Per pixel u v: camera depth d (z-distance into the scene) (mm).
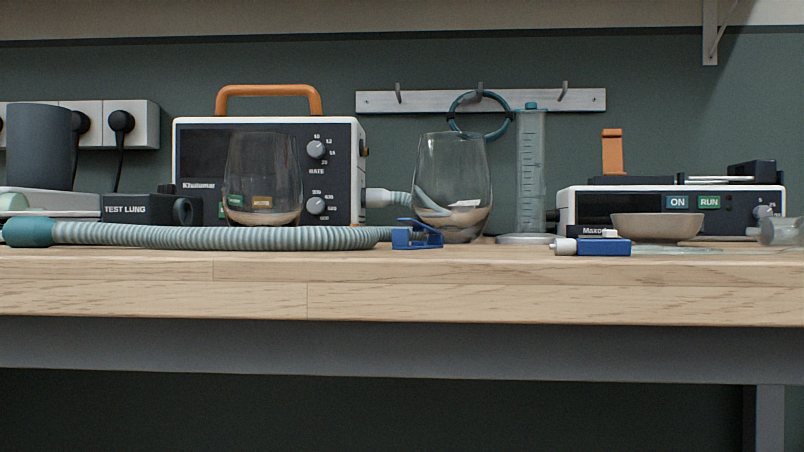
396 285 372
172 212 588
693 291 359
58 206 880
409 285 372
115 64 1113
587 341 402
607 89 1047
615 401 1047
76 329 429
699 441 1037
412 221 501
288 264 377
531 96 1045
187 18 1102
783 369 393
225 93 838
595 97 1037
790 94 1024
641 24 1042
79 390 1120
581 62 1050
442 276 370
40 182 885
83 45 1117
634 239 602
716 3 1029
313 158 807
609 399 1048
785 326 356
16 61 1127
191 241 462
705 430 1036
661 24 1040
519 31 1058
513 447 1061
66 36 1120
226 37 1097
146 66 1108
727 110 1032
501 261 368
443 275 370
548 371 404
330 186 812
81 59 1117
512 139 1059
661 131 1040
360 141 837
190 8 1102
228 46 1097
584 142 1050
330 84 1083
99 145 1063
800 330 392
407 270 372
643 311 361
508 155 1060
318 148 797
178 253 423
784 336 393
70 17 1119
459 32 1065
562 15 1052
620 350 401
